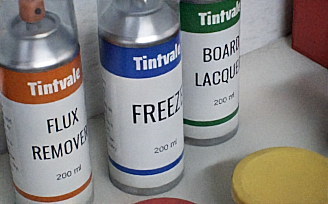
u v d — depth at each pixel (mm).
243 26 762
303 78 738
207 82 636
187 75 636
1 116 656
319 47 746
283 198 552
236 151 661
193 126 658
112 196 624
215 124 658
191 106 649
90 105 702
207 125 657
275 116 696
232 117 665
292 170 574
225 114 657
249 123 689
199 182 633
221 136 666
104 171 647
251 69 752
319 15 732
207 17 608
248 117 696
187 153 661
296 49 771
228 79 642
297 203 548
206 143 665
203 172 642
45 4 635
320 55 748
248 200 549
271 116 696
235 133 677
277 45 782
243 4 751
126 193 626
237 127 680
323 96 716
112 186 633
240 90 726
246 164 578
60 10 645
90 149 669
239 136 676
